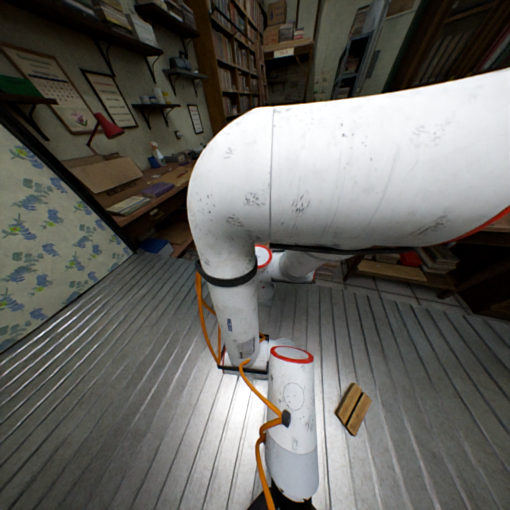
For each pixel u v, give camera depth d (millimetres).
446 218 101
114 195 1112
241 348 278
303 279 451
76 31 1257
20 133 513
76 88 1247
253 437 382
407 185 92
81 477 380
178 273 767
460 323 545
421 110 88
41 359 539
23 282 574
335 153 91
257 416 405
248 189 103
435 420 396
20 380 506
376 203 98
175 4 1738
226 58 2516
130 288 722
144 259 855
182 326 578
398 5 2843
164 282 732
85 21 1136
